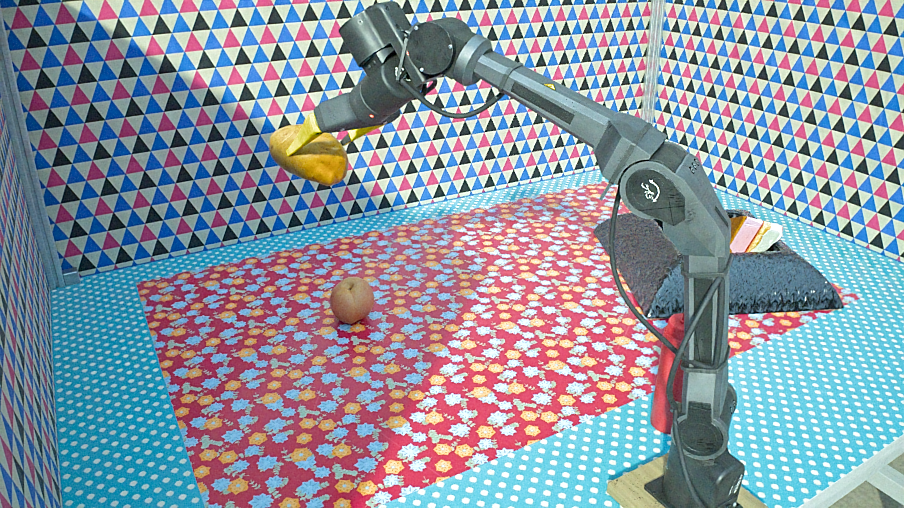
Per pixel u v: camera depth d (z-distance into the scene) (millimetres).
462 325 1217
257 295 1318
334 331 1199
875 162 1441
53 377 1056
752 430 947
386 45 756
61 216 1325
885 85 1383
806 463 881
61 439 928
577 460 901
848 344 1144
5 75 1167
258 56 1409
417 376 1077
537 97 694
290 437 943
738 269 1258
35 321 1005
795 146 1613
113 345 1154
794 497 826
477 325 1217
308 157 943
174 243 1463
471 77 722
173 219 1444
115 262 1413
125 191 1372
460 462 899
